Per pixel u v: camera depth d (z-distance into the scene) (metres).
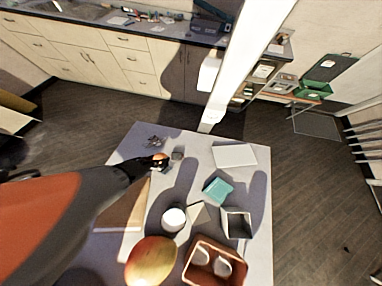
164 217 0.296
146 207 0.386
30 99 1.567
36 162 1.195
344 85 1.403
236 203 0.412
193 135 0.533
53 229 0.096
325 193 1.263
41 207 0.095
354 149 1.556
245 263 0.300
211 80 0.245
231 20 0.893
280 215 1.130
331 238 1.072
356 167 1.443
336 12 0.846
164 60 1.080
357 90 1.431
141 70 1.252
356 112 1.679
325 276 0.945
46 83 1.670
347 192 1.286
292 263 0.968
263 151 0.520
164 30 0.916
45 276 0.101
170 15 1.040
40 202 0.096
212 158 0.486
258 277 0.327
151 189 0.413
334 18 0.876
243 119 1.679
